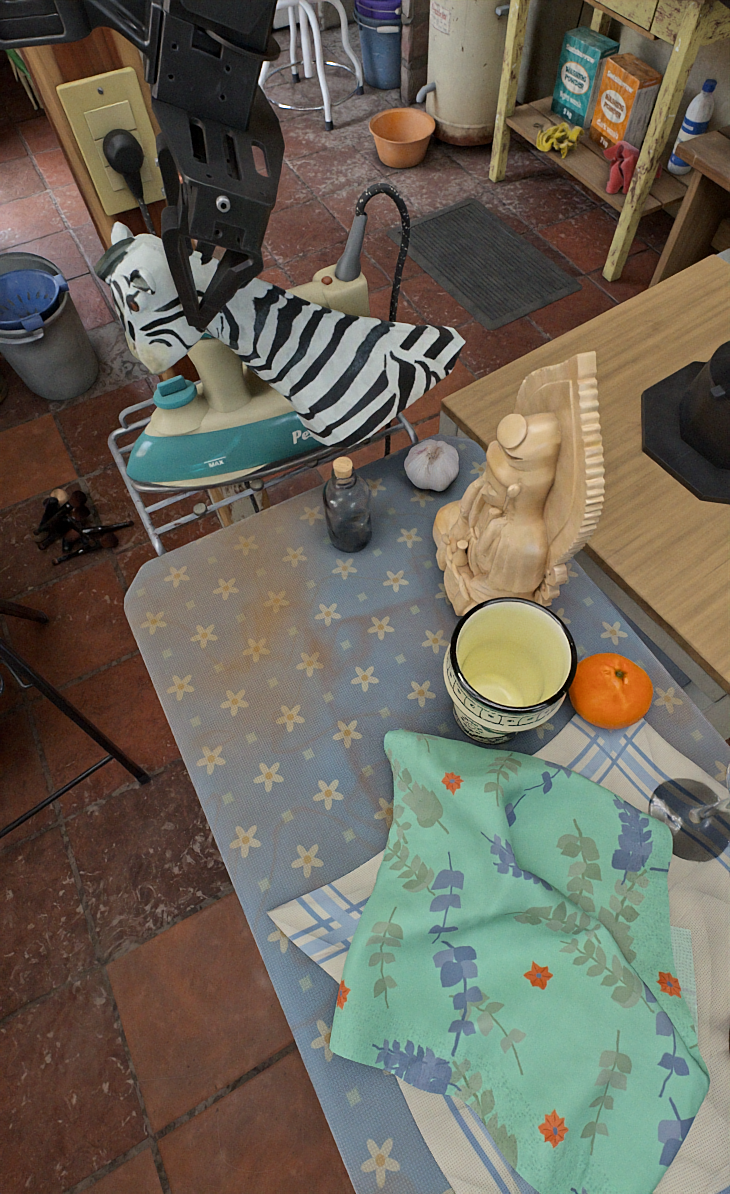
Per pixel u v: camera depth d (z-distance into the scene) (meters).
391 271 2.150
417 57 2.550
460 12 2.105
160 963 1.175
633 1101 0.360
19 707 1.423
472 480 0.600
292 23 2.577
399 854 0.429
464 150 2.512
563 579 0.440
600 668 0.452
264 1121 1.061
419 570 0.553
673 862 0.436
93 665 1.468
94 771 1.227
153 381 1.914
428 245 2.210
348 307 0.541
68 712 1.112
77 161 0.634
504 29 2.146
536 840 0.438
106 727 1.395
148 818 1.300
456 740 0.462
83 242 2.258
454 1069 0.375
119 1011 1.140
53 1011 1.141
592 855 0.431
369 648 0.518
